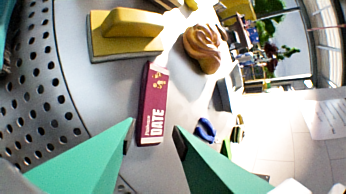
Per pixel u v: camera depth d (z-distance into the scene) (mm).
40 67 69
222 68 379
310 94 473
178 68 213
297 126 372
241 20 1799
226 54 437
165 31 198
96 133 110
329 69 1213
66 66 91
